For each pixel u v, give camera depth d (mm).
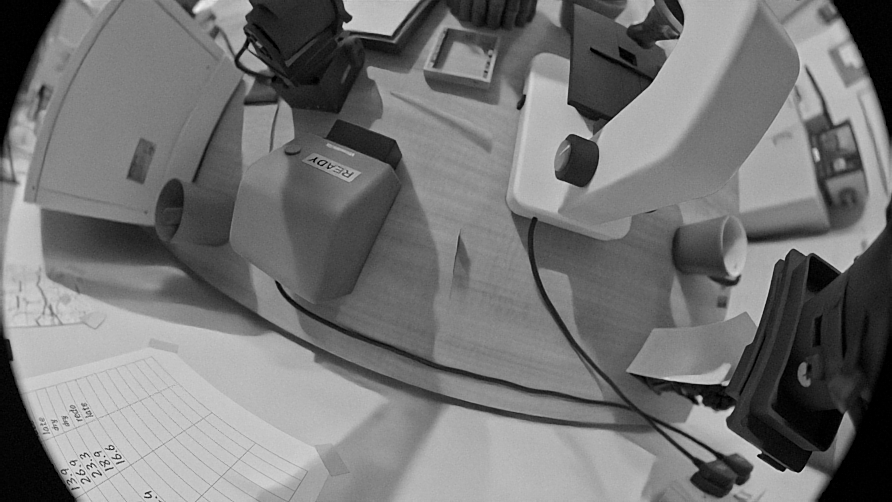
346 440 173
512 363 286
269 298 290
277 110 312
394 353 286
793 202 498
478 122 310
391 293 292
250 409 151
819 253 373
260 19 131
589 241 298
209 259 294
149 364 111
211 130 297
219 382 157
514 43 322
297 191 183
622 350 286
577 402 280
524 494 153
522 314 291
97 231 183
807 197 401
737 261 213
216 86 267
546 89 267
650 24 120
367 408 233
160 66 153
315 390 225
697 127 80
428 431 227
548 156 260
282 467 113
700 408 386
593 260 296
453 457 193
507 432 259
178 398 108
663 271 295
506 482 168
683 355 171
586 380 283
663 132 103
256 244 189
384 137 256
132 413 61
